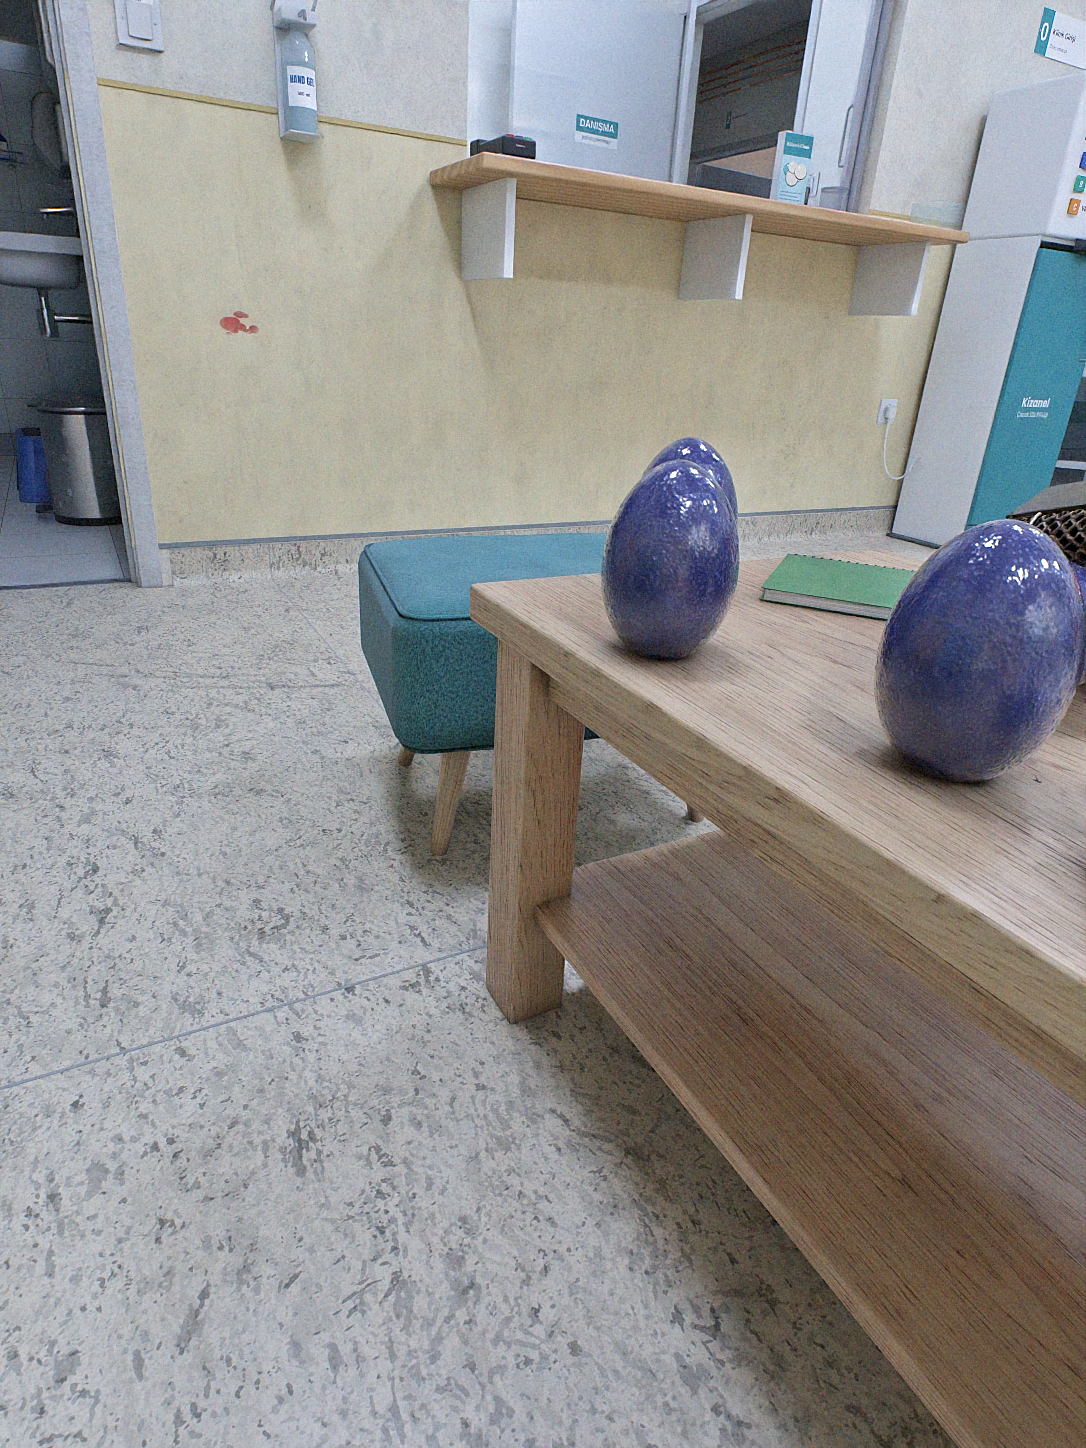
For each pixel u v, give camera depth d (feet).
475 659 3.102
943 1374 1.444
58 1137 2.282
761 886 2.734
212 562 7.132
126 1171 2.202
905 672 1.311
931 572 1.296
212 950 2.992
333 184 6.481
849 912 1.432
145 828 3.683
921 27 8.304
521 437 8.009
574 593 2.301
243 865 3.471
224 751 4.381
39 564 7.421
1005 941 1.033
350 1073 2.530
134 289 6.151
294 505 7.274
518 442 8.014
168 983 2.832
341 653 5.793
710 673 1.789
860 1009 2.242
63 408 8.348
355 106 6.352
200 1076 2.491
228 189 6.182
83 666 5.333
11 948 2.947
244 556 7.235
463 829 3.813
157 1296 1.925
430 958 3.015
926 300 9.679
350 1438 1.698
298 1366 1.811
